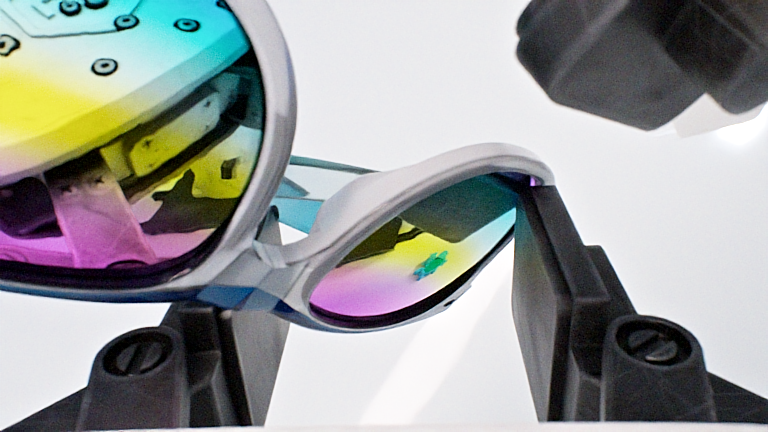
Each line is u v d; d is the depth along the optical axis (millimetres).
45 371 456
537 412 109
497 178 109
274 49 66
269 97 71
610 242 489
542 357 103
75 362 458
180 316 92
